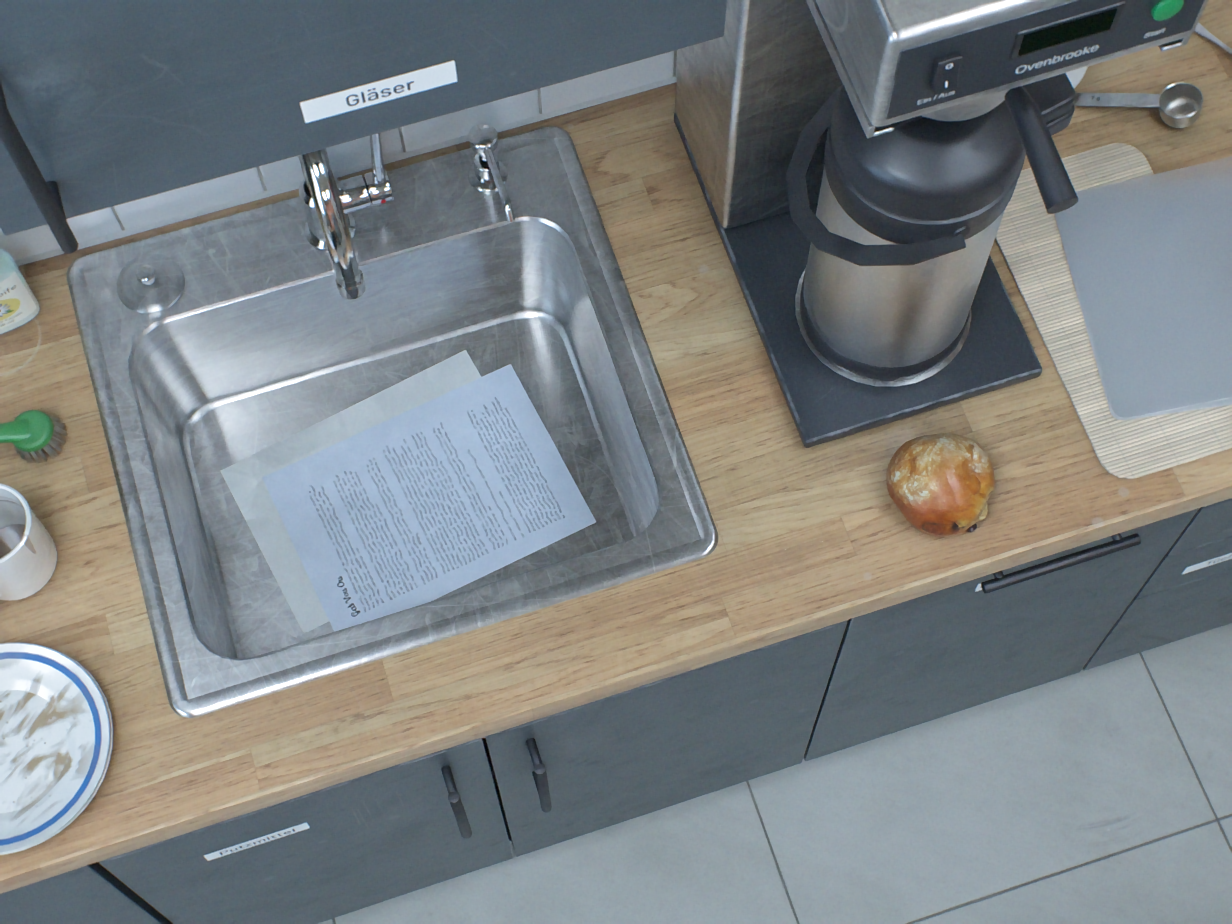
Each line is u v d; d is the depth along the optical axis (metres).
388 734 1.734
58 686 1.736
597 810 2.362
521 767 2.067
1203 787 2.635
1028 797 2.629
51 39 1.158
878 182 1.551
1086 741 2.660
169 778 1.720
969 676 2.362
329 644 1.766
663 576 1.793
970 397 1.854
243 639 1.950
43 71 1.182
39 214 1.310
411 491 2.009
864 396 1.842
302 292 1.936
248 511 2.005
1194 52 2.023
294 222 1.947
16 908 1.914
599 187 1.964
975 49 1.278
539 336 2.087
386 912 2.573
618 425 1.942
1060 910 2.568
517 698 1.747
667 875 2.590
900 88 1.292
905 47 1.250
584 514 2.002
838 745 2.472
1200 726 2.668
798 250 1.907
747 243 1.911
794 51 1.663
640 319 1.902
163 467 1.882
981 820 2.617
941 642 2.169
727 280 1.919
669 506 1.819
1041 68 1.329
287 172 1.941
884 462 1.838
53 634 1.775
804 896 2.577
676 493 1.824
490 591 1.786
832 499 1.823
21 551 1.712
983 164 1.540
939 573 1.792
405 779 1.963
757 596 1.785
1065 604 2.194
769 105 1.729
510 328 2.091
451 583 1.972
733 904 2.574
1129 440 1.841
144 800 1.712
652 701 2.001
